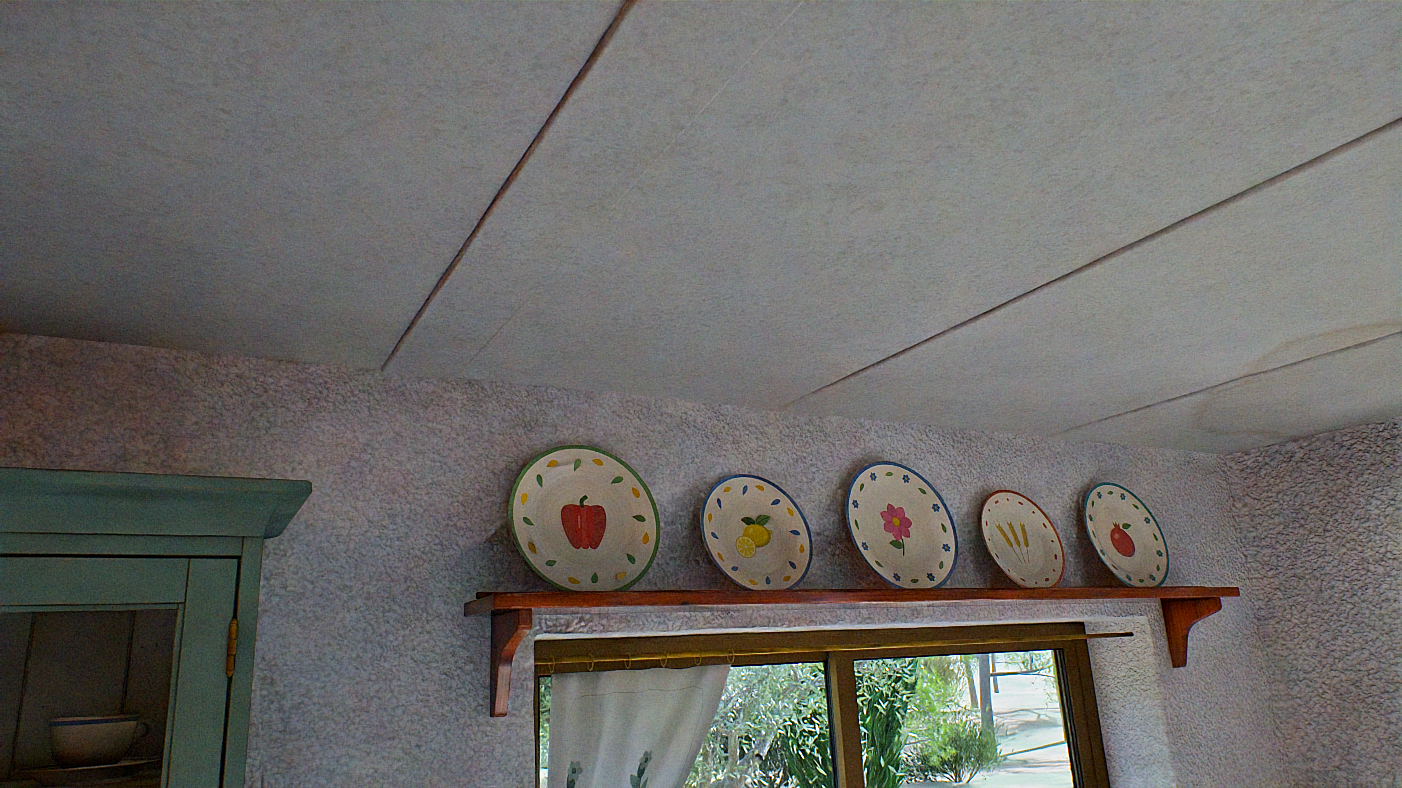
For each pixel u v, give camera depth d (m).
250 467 1.297
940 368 1.559
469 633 1.379
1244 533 2.355
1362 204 1.043
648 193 0.936
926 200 0.980
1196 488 2.312
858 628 1.895
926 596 1.612
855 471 1.808
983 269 1.164
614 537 1.499
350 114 0.780
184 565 0.977
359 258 1.045
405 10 0.663
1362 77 0.804
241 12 0.657
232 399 1.308
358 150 0.833
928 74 0.767
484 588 1.407
